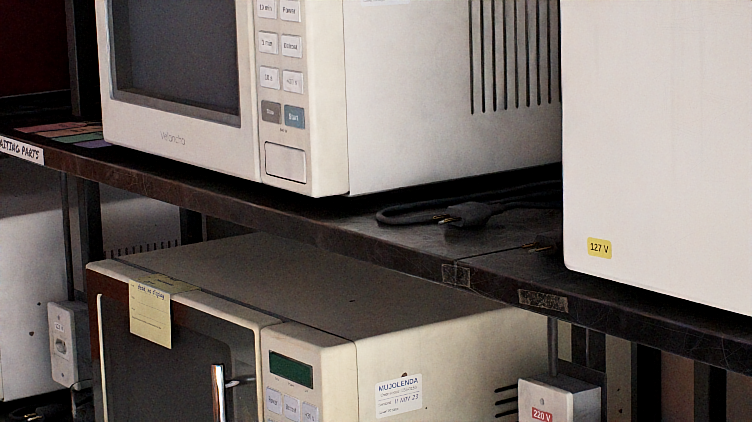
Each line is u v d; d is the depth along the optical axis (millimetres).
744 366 1425
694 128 1438
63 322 2672
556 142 2087
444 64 1985
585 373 1805
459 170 2017
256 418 2083
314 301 2147
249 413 2094
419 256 1756
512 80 2039
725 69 1403
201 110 2101
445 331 2041
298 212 1941
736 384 2140
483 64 2029
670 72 1451
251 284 2236
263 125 1985
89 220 2674
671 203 1471
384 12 1933
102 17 2264
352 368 1976
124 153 2326
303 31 1894
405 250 1773
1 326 2763
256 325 2061
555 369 1821
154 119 2189
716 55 1408
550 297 1605
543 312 1616
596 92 1524
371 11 1924
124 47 2266
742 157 1401
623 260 1526
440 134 1996
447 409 2059
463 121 2011
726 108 1408
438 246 1766
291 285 2224
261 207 1980
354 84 1926
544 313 1615
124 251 2857
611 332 1546
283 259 2358
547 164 2087
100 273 2348
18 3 2746
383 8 1932
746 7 1377
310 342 1982
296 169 1940
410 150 1977
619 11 1488
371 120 1944
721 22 1399
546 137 2078
